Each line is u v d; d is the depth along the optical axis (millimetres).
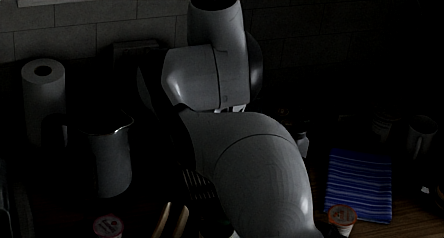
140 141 2046
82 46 1953
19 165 1947
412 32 2242
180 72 1133
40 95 1865
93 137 1747
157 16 1962
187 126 1009
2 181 2008
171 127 1028
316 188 1978
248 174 887
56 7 1862
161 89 1097
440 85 2198
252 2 2018
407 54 2291
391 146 2127
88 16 1904
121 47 1960
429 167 1961
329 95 2152
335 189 1966
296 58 2179
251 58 1149
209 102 1156
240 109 1402
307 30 2127
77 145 1776
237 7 1175
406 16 2197
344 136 2143
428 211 1946
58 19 1884
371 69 2287
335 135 2143
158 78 1119
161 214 1813
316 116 2199
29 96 1876
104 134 1745
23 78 1858
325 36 2159
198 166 1002
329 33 2156
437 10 2227
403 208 1947
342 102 2133
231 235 1702
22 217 1817
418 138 2029
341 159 2050
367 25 2177
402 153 2108
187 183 1888
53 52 1939
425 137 2031
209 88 1141
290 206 865
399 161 2082
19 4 1466
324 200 1933
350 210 1832
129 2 1913
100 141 1753
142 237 1807
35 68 1888
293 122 2121
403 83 2209
